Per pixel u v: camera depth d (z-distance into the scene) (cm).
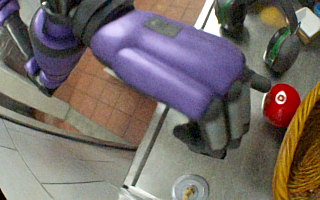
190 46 18.2
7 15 30.7
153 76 16.3
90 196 25.3
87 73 171.8
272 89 29.5
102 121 148.5
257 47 41.9
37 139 34.6
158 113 41.3
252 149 34.5
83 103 160.3
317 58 36.3
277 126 28.7
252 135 35.5
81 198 22.8
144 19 19.5
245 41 43.3
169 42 17.9
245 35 43.8
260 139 34.7
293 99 26.1
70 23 18.4
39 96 123.4
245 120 23.2
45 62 26.8
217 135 17.4
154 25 19.3
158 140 40.1
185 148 38.1
